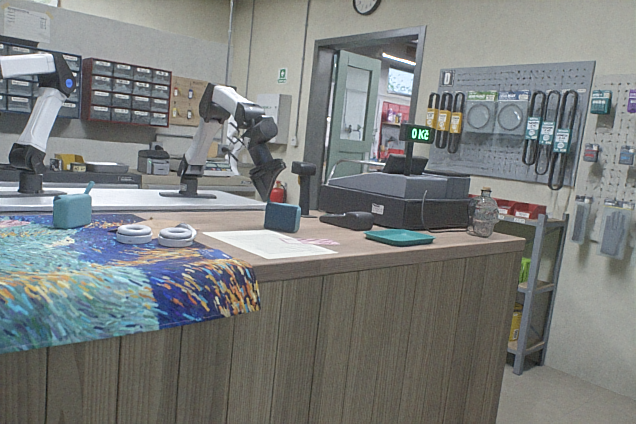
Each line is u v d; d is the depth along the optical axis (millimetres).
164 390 978
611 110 2732
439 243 1530
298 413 1219
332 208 1918
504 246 1706
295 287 1146
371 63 4919
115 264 957
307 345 1200
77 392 871
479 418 1798
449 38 3511
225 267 1019
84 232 1208
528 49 3093
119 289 871
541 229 2742
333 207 1914
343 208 1874
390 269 1349
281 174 4957
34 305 783
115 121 3016
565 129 2774
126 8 4805
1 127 2666
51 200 1508
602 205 2772
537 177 3039
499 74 3214
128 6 4813
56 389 848
